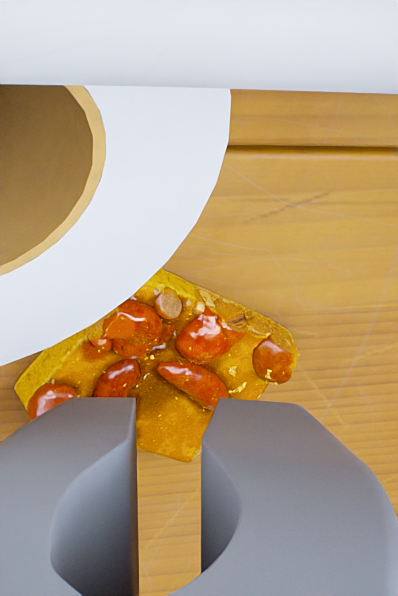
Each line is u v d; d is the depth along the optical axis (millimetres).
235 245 344
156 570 423
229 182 329
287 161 331
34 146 250
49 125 248
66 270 246
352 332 379
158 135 233
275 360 358
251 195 334
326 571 217
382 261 364
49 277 246
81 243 243
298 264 355
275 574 217
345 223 351
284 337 364
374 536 225
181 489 401
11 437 261
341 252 357
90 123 227
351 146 338
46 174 246
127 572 270
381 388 399
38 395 344
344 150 336
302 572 217
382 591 213
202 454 259
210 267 346
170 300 338
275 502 234
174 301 339
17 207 247
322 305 368
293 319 368
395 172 344
